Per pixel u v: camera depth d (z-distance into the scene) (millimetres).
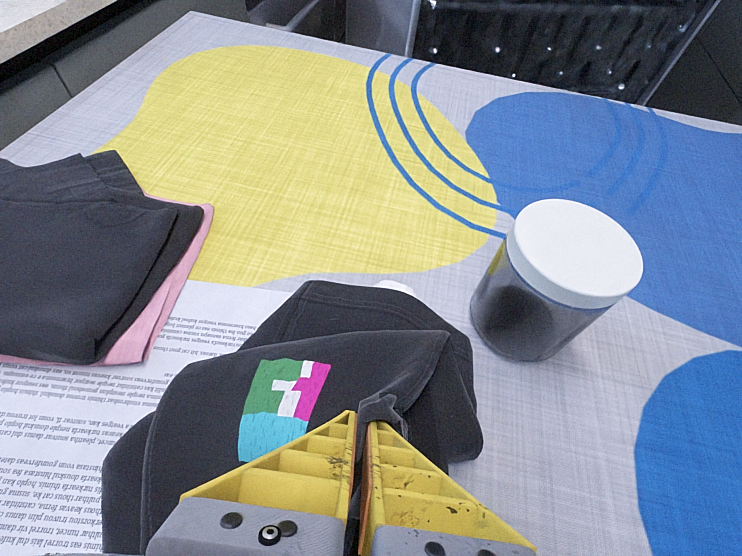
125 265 256
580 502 219
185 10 581
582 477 227
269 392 184
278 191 341
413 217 339
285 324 243
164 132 371
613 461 234
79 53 434
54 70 412
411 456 130
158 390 229
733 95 1421
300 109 419
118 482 181
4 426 210
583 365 270
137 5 511
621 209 377
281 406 175
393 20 823
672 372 275
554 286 195
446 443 202
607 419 249
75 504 193
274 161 364
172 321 256
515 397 251
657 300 313
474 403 240
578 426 244
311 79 459
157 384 231
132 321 241
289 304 252
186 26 502
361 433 148
